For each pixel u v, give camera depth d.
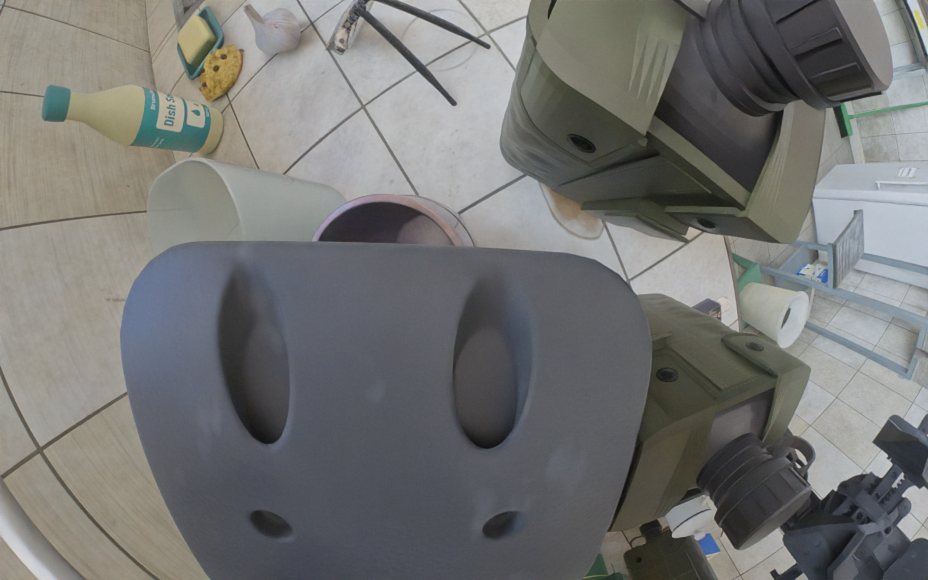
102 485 0.061
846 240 0.466
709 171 0.066
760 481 0.058
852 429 0.296
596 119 0.070
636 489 0.099
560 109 0.077
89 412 0.080
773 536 0.296
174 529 0.092
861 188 0.479
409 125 0.231
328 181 0.248
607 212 0.172
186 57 0.184
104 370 0.107
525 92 0.086
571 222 0.243
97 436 0.077
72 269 0.099
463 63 0.212
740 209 0.070
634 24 0.053
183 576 0.069
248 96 0.226
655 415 0.096
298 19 0.201
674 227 0.128
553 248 0.251
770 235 0.065
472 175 0.239
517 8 0.192
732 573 0.298
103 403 0.095
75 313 0.094
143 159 0.201
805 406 0.531
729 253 0.234
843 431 0.326
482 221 0.249
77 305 0.098
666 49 0.052
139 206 0.189
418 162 0.239
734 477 0.072
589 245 0.247
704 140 0.068
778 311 0.613
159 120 0.146
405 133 0.233
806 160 0.055
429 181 0.243
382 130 0.233
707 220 0.091
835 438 0.340
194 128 0.192
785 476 0.051
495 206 0.245
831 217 0.725
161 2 0.170
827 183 0.718
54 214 0.082
